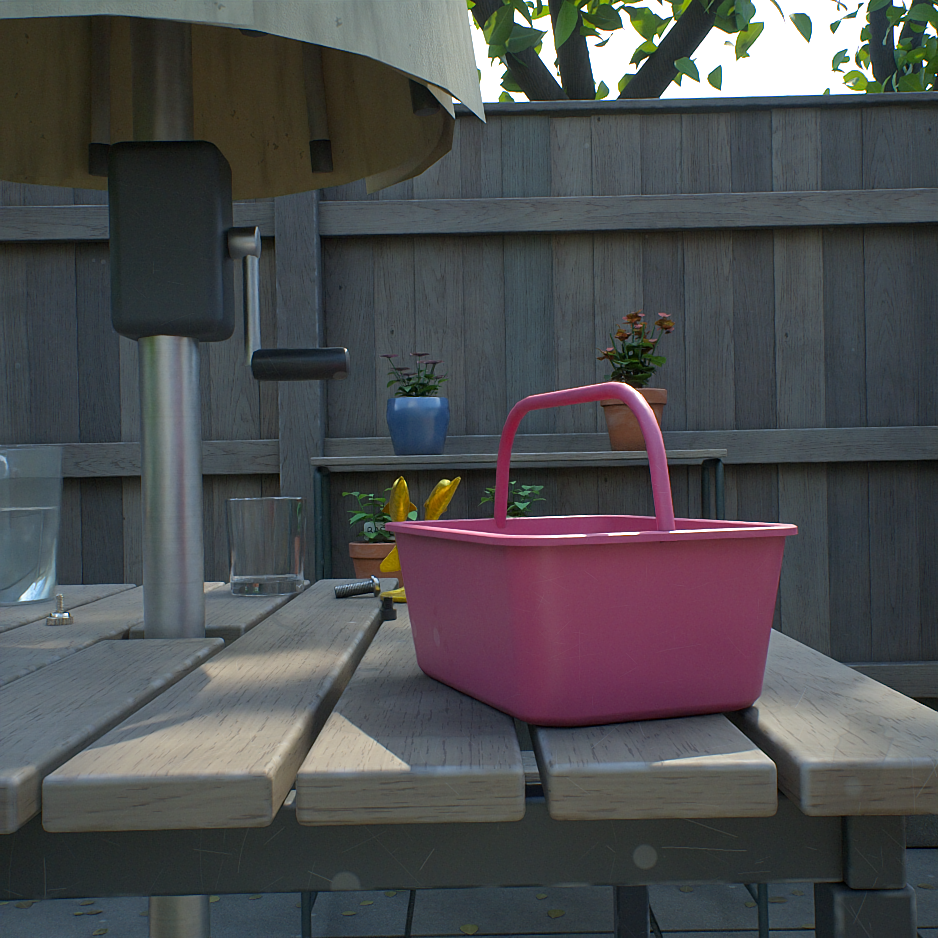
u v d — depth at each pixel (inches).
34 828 19.60
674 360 106.12
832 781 18.14
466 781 18.12
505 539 20.10
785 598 105.98
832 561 106.15
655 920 90.14
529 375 105.93
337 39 28.76
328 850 19.61
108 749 19.87
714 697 21.43
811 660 27.51
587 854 19.62
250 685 25.66
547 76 237.35
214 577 106.03
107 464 104.35
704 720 21.15
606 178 105.95
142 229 33.77
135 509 105.85
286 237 102.31
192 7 26.48
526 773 82.90
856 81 365.16
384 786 18.12
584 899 94.56
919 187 106.17
